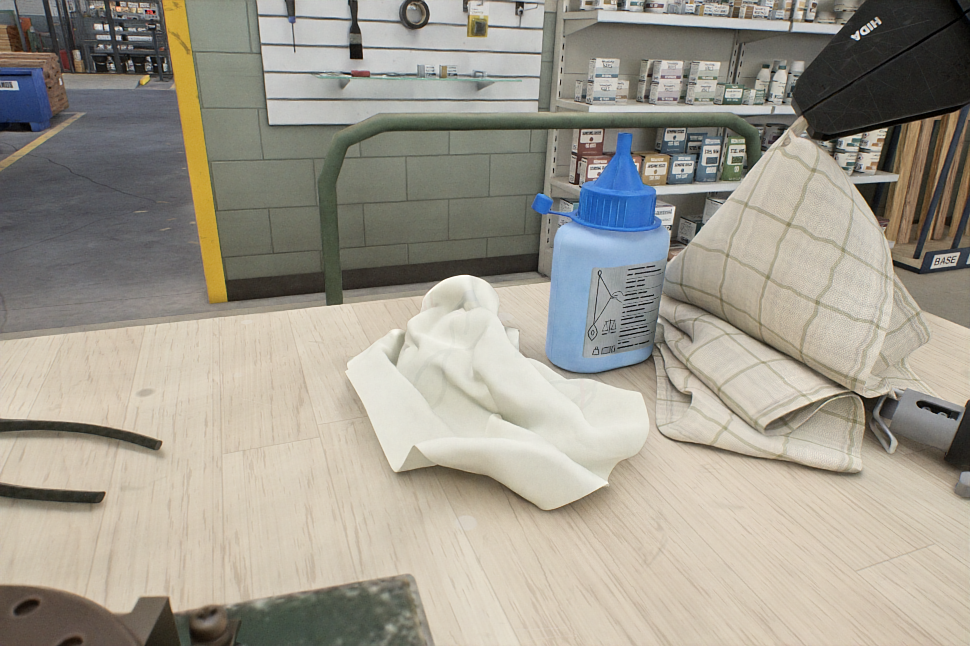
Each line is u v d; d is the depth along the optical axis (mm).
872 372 375
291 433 313
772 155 330
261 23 2412
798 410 327
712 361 346
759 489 287
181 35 2348
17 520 252
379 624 140
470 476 288
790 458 302
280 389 351
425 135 2832
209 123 2500
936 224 3886
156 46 13547
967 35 283
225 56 2429
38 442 299
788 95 3092
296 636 136
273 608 143
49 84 7443
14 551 237
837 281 310
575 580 235
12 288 2849
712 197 3176
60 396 336
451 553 245
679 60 2932
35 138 6489
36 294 2797
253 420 323
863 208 326
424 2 2538
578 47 2876
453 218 3040
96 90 11337
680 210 3454
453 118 1120
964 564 249
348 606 144
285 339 409
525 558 244
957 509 280
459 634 211
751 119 3386
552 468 261
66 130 7042
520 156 3040
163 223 3874
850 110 304
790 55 3315
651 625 218
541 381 298
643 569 241
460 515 264
